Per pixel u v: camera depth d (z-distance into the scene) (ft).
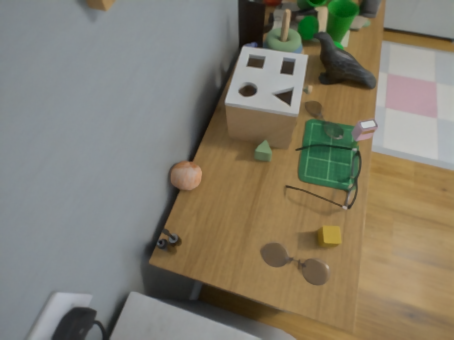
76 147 0.991
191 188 1.831
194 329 1.498
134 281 1.773
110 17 0.988
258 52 1.953
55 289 1.076
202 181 1.982
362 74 2.248
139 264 1.780
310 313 1.572
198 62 1.871
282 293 1.624
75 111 0.944
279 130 1.885
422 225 4.253
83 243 1.170
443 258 4.020
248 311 3.785
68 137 0.943
